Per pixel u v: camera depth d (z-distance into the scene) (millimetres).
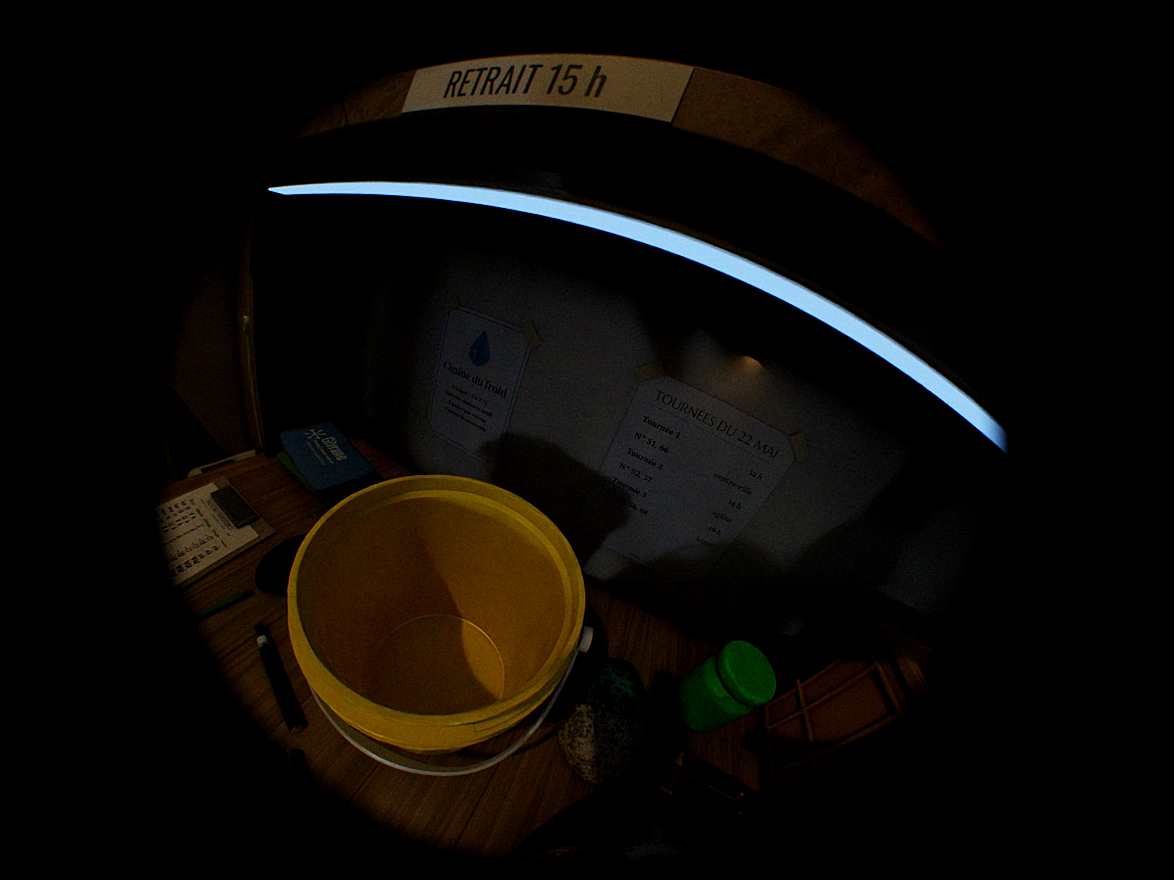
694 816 153
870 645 204
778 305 133
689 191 72
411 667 230
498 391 381
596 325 312
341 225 310
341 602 159
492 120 63
